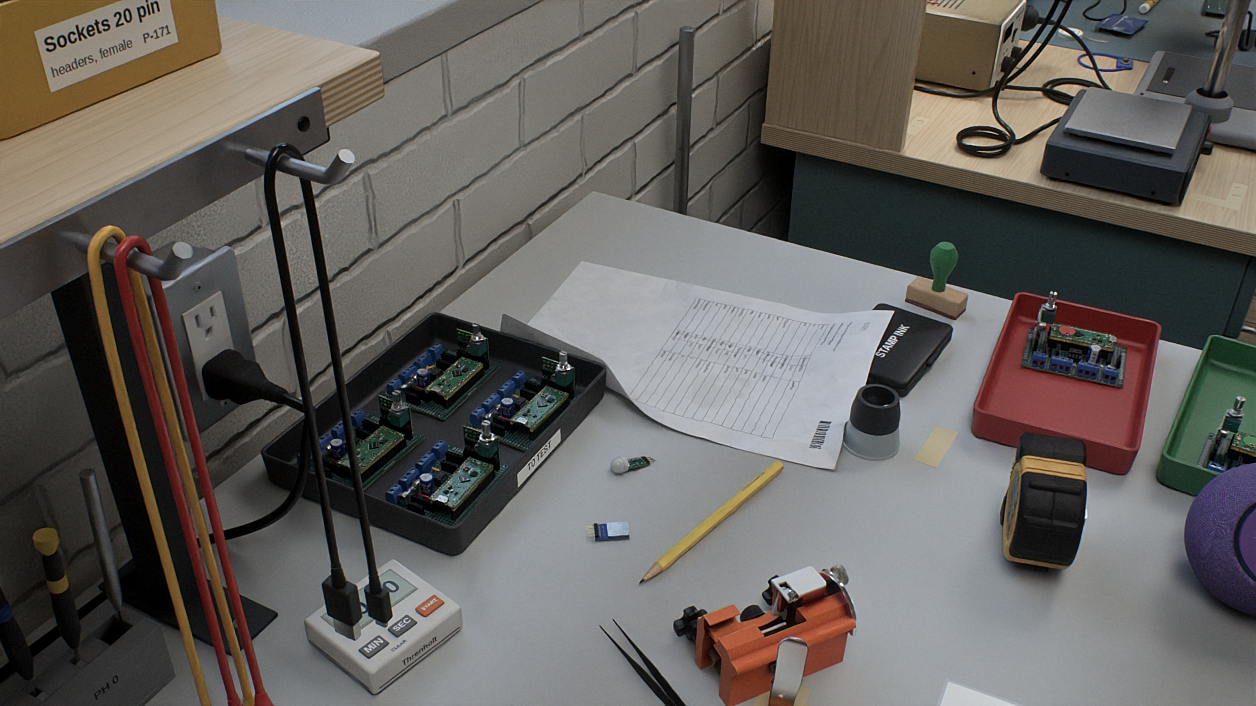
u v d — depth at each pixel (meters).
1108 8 2.052
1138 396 0.956
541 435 0.870
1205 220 1.427
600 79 1.255
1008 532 0.804
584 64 1.216
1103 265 1.532
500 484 0.829
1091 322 1.029
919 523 0.841
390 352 0.964
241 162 0.423
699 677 0.727
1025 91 1.750
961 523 0.842
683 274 1.118
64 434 0.762
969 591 0.788
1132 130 1.479
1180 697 0.718
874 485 0.874
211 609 0.440
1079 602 0.781
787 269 1.127
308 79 0.452
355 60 0.469
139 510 0.716
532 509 0.849
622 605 0.775
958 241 1.614
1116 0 2.087
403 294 1.049
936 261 1.041
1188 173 1.422
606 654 0.741
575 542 0.822
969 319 1.059
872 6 1.494
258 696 0.485
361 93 0.474
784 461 0.896
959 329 1.046
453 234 1.092
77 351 0.658
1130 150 1.464
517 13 1.083
